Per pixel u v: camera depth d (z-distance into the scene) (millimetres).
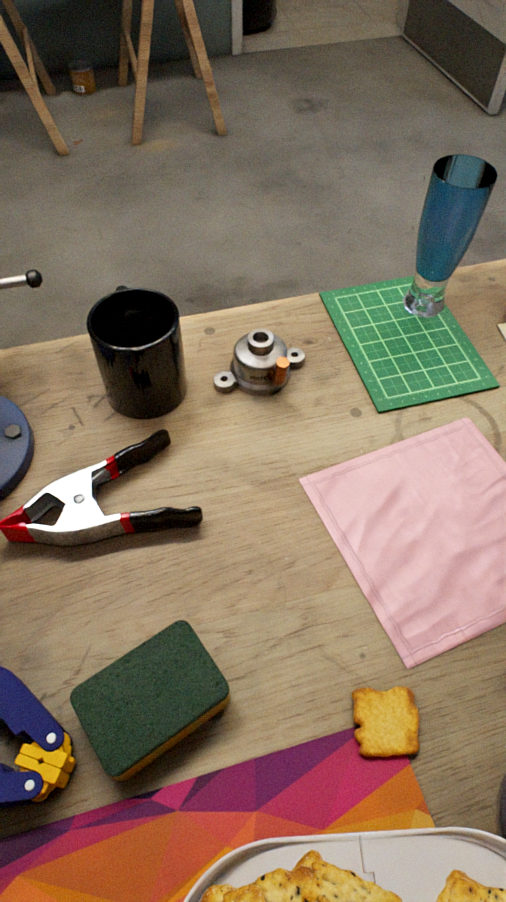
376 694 432
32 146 2566
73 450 563
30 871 376
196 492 537
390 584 487
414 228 2248
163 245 2181
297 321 664
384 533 513
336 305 675
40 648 457
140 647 426
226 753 416
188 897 265
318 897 246
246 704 435
